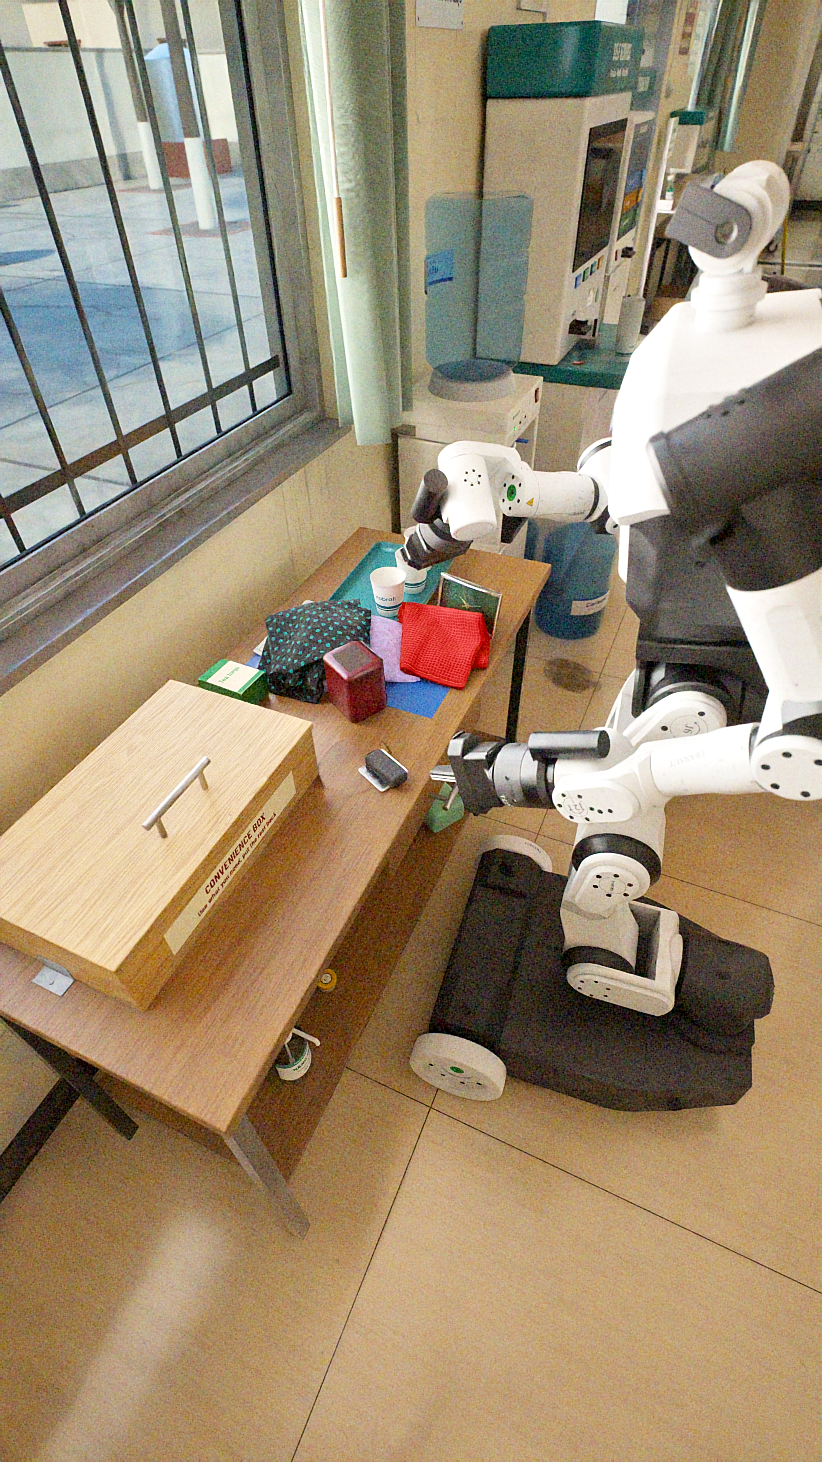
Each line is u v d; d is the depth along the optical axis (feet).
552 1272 4.104
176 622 4.464
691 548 1.759
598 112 6.348
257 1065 2.592
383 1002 5.319
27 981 2.856
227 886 3.087
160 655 4.410
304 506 5.494
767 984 4.174
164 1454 3.598
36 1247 4.250
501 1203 4.359
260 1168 3.129
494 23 6.176
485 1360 3.831
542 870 5.495
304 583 5.042
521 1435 3.618
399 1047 5.071
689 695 2.758
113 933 2.590
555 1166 4.499
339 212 4.042
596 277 8.030
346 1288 4.072
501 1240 4.222
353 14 3.707
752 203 1.759
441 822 5.502
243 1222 4.319
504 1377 3.779
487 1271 4.114
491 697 7.872
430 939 5.696
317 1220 4.317
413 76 5.228
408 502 6.829
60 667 3.700
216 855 2.924
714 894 5.941
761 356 1.837
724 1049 4.404
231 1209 4.370
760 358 1.837
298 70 4.268
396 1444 3.604
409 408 5.508
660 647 2.695
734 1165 4.480
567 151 6.276
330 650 4.033
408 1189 4.425
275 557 5.314
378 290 4.615
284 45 4.180
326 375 5.510
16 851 2.878
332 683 3.890
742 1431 3.609
